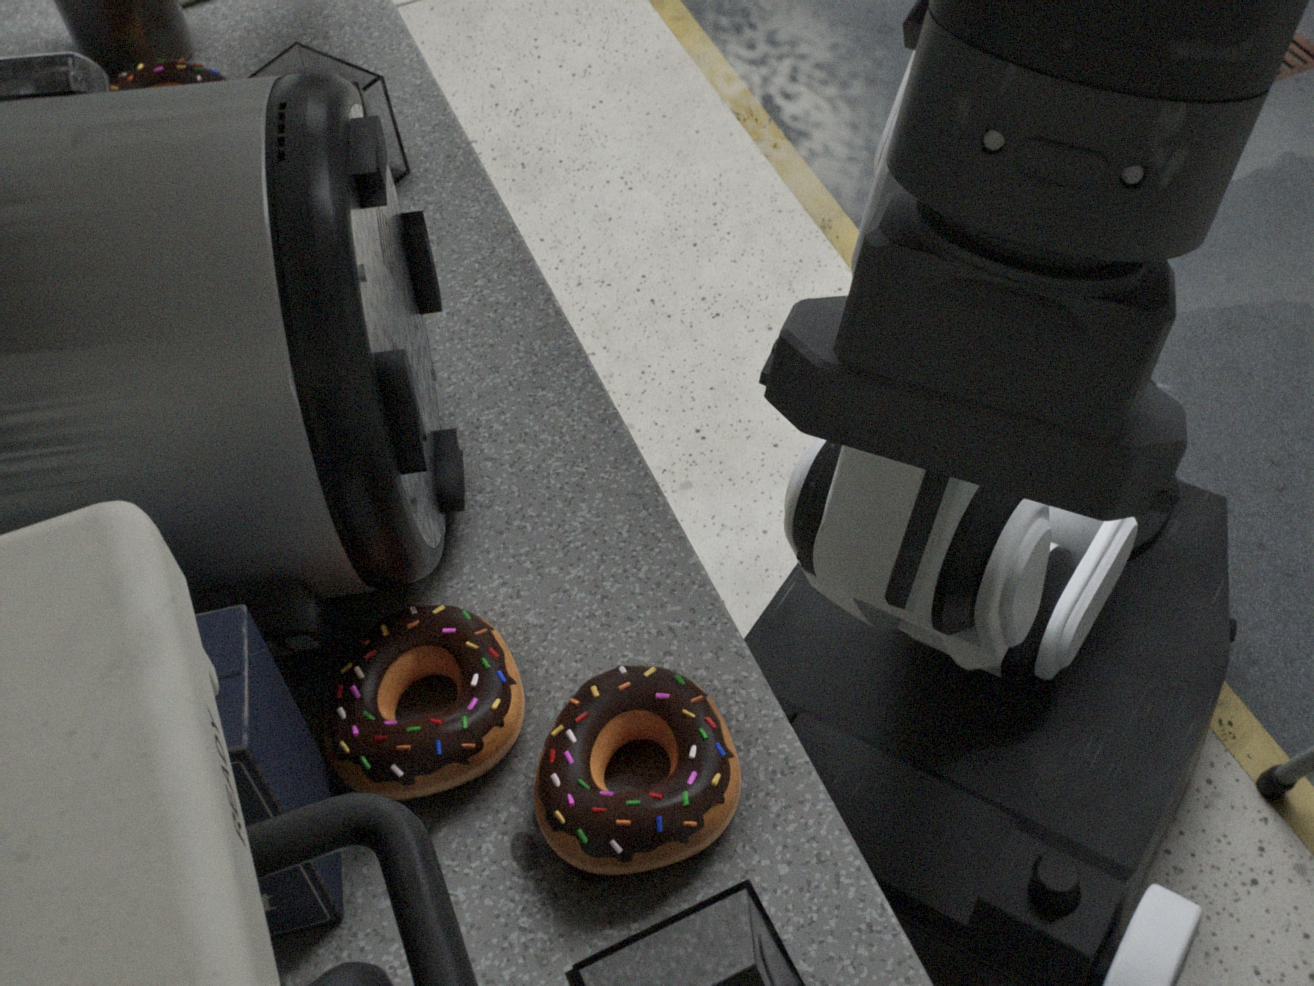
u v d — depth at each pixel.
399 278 0.785
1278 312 2.150
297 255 0.635
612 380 2.187
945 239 0.411
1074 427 0.426
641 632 0.779
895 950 0.660
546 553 0.819
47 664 0.342
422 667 0.754
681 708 0.703
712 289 2.294
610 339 2.243
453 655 0.741
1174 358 2.112
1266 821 1.662
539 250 2.389
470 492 0.853
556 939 0.676
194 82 1.076
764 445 2.077
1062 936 1.377
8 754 0.328
